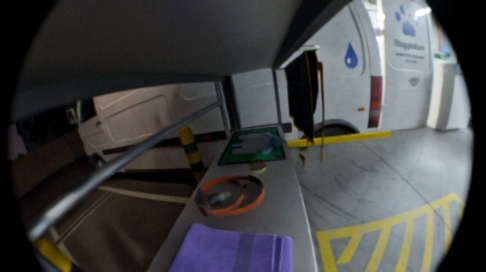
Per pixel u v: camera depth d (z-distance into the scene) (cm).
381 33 80.1
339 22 86.3
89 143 223.0
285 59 40.1
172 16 12.1
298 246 27.5
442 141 66.5
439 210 29.5
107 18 7.5
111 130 188.4
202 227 33.3
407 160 70.5
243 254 26.1
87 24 6.5
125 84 25.6
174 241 34.0
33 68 5.3
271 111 133.2
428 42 58.5
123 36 11.8
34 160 335.0
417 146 78.2
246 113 138.6
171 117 156.3
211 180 55.7
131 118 169.0
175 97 144.1
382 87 97.3
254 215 39.4
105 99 165.9
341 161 96.4
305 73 42.5
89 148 230.0
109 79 21.4
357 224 49.6
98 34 8.8
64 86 12.6
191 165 114.7
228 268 23.6
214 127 151.5
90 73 16.3
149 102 153.2
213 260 25.6
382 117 113.1
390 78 94.3
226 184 56.0
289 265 22.4
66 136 549.0
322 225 56.2
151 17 10.7
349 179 77.4
